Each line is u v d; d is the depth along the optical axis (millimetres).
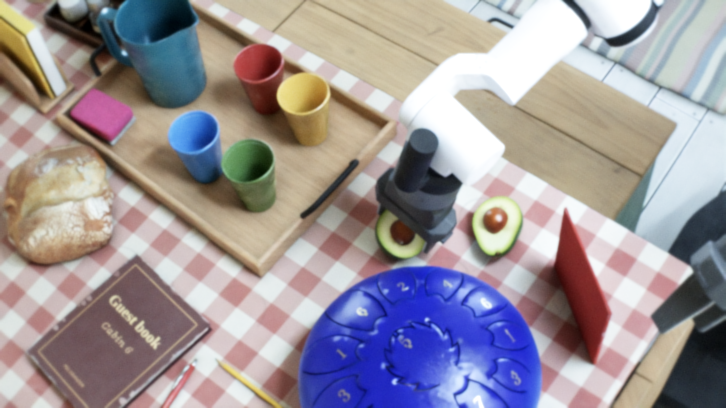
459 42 2021
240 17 1705
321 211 1478
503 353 1194
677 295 823
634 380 1344
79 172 1458
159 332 1383
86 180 1461
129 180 1548
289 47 1659
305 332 1389
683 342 1495
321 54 2035
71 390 1346
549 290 1389
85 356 1372
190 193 1518
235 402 1343
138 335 1383
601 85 1937
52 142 1603
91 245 1457
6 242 1510
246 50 1531
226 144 1559
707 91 2445
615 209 1790
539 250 1423
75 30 1692
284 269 1443
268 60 1553
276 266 1447
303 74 1491
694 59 2504
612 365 1321
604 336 1245
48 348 1383
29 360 1400
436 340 1190
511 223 1395
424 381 1166
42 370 1390
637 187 1955
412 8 2080
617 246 1414
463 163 1169
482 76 1217
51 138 1608
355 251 1449
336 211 1486
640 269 1392
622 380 1309
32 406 1361
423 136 1159
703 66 2489
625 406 1326
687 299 816
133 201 1527
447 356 1179
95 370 1360
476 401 1161
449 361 1176
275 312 1409
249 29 1688
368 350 1196
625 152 1851
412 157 1164
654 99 2459
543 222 1446
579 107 1913
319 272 1436
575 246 1266
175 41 1471
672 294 827
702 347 1915
